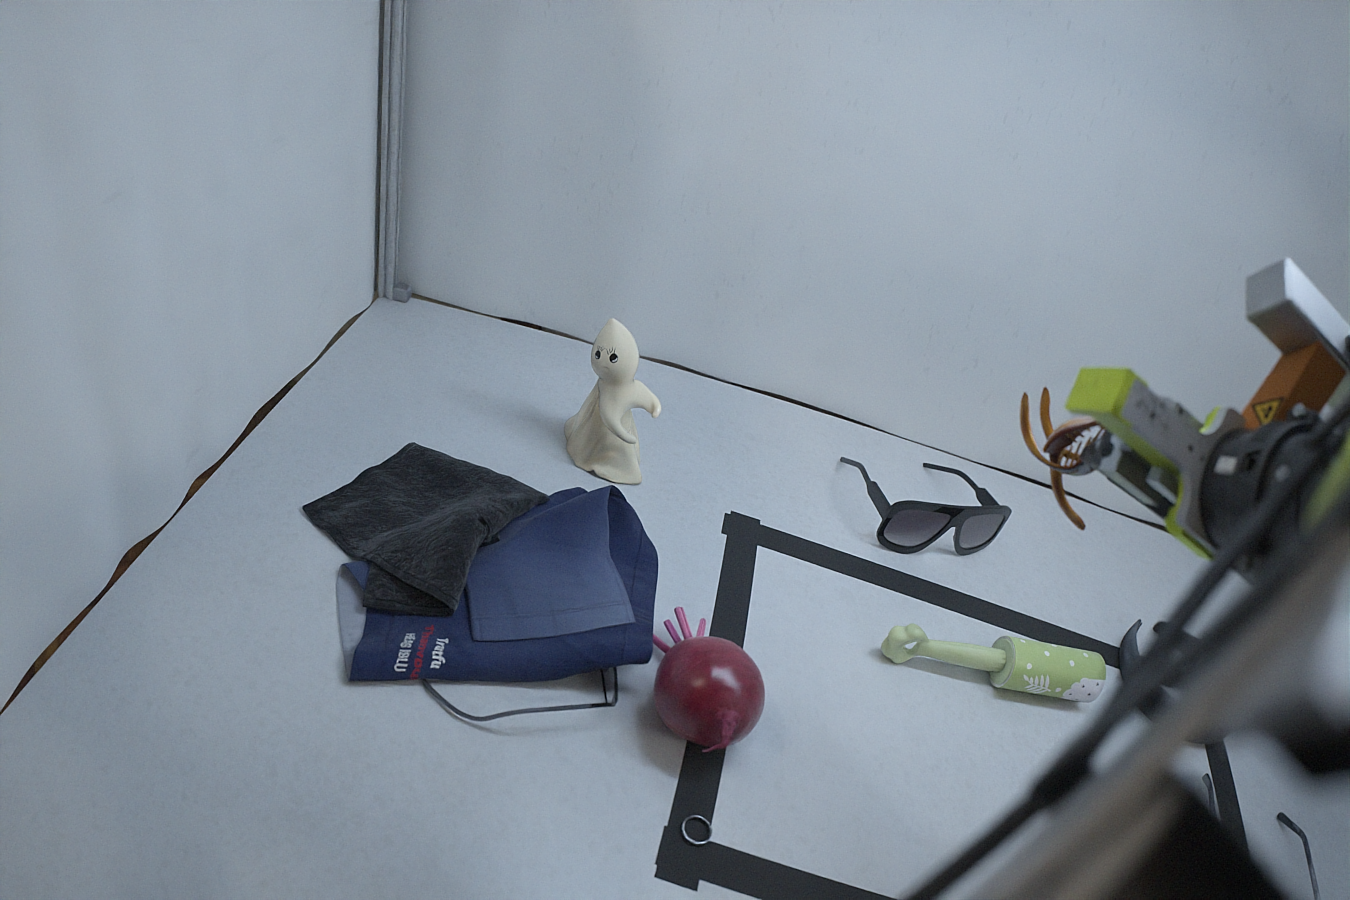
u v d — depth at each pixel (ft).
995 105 1.987
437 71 2.746
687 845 1.640
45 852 1.584
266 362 2.707
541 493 2.369
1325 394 0.740
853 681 1.963
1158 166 1.818
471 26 2.585
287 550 2.283
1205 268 1.894
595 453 2.534
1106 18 1.665
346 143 2.722
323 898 1.553
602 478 2.550
